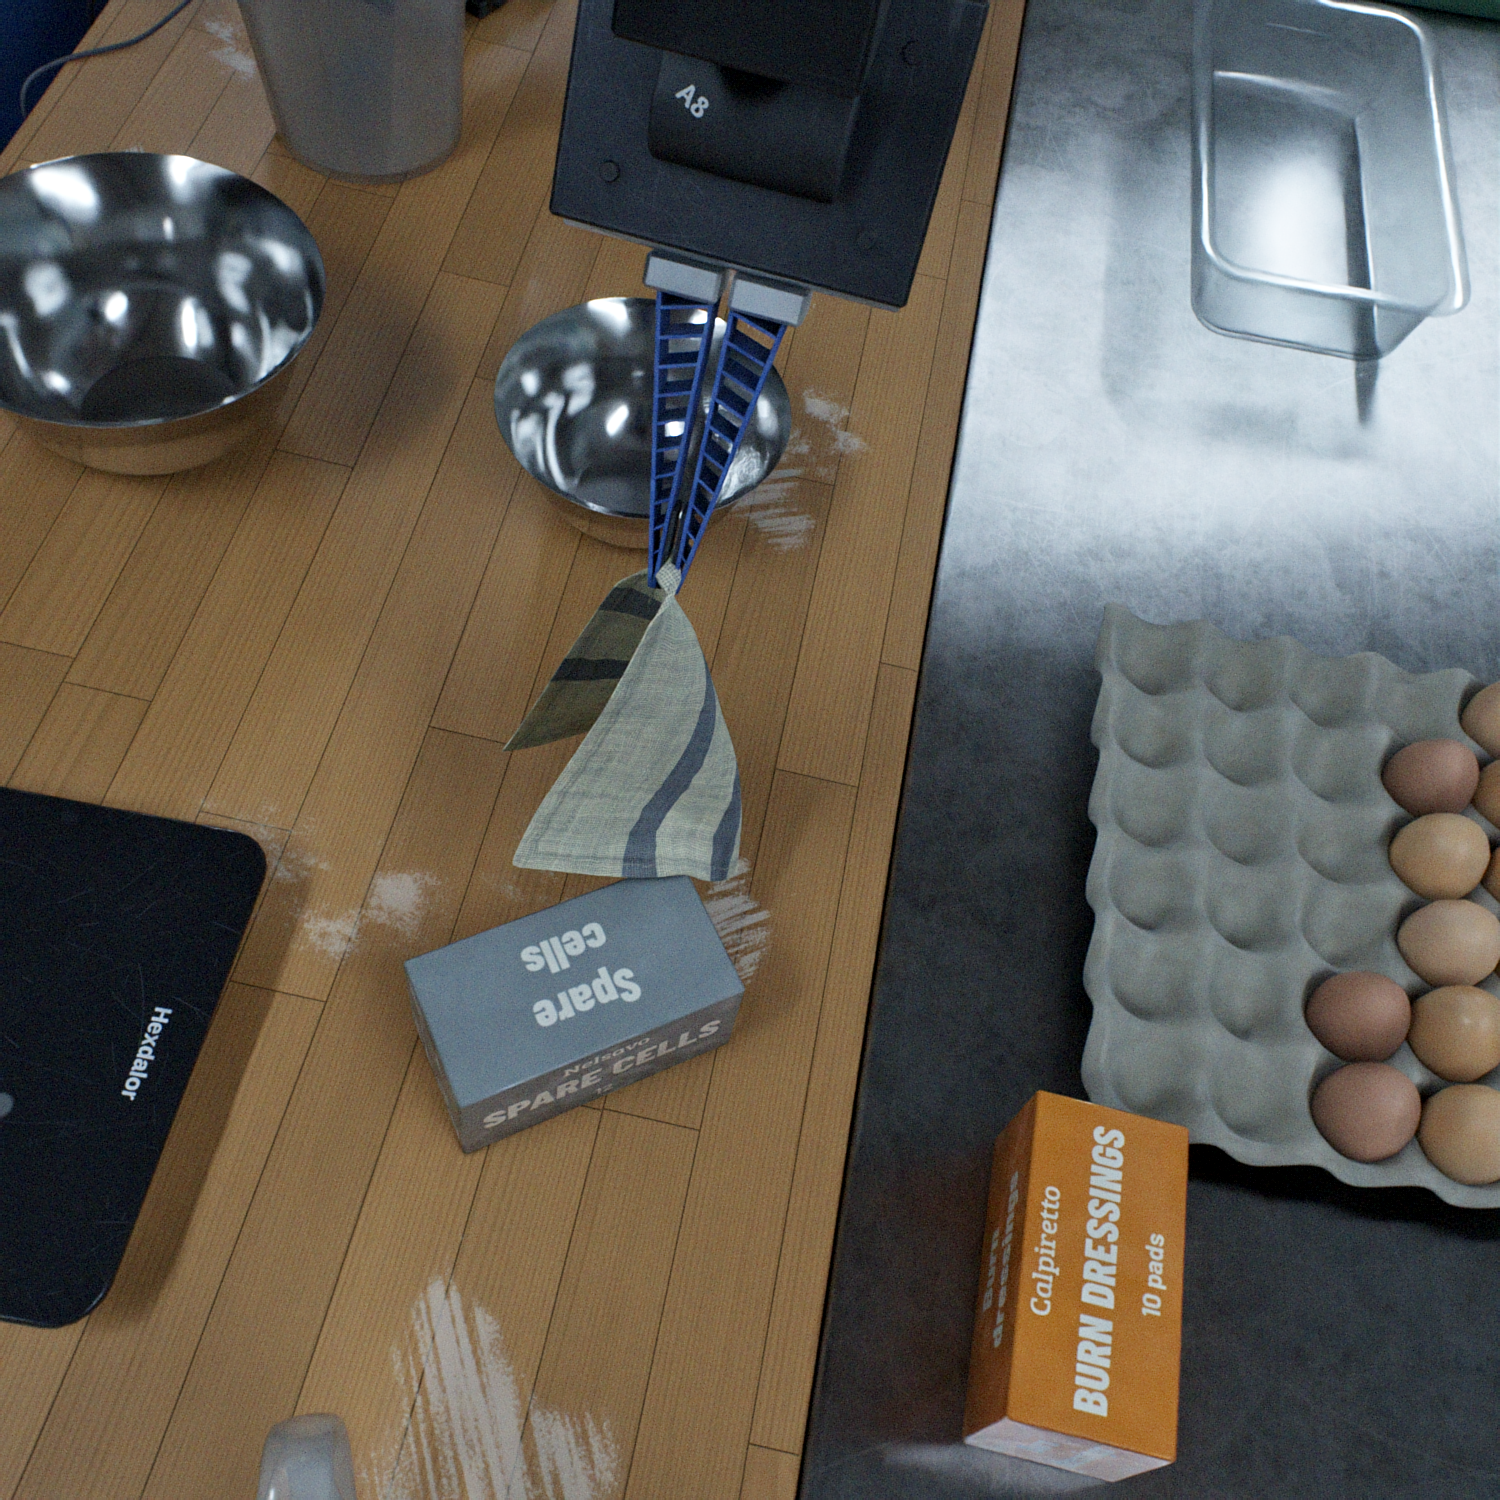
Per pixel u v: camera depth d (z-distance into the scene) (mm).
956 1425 624
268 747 752
